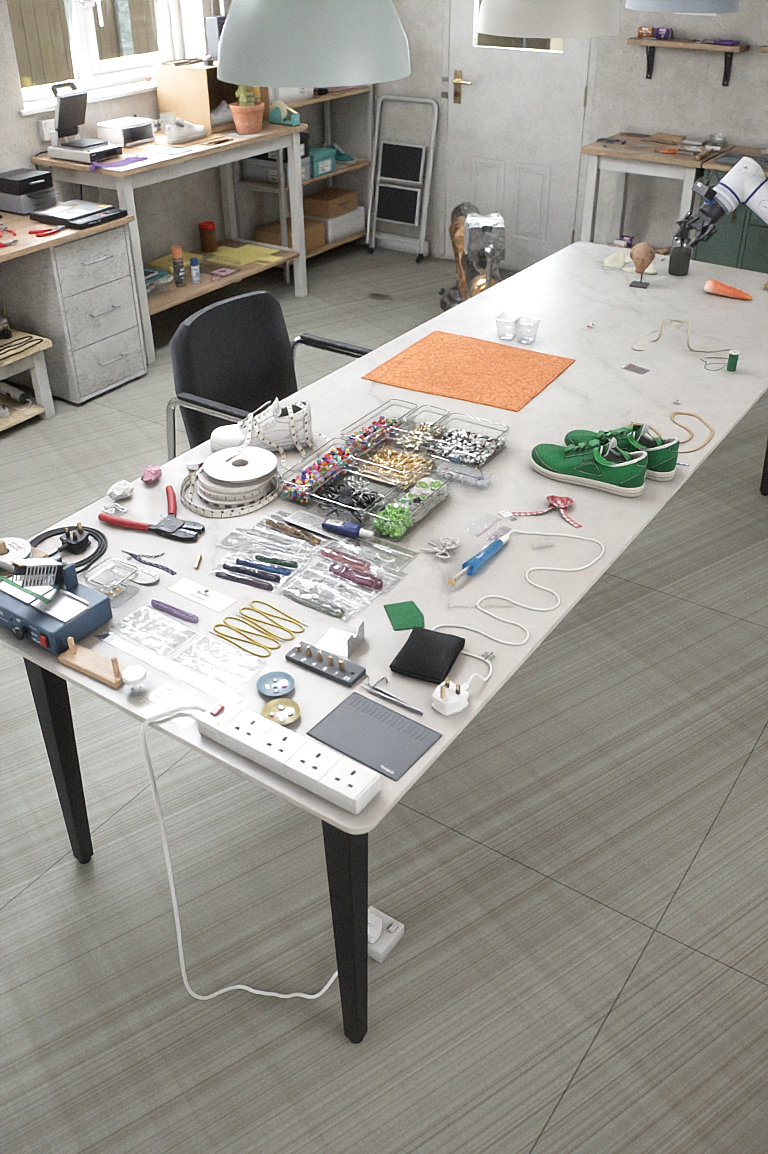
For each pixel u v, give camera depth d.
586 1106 1.787
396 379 2.627
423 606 1.788
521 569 1.883
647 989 1.984
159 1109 1.789
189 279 5.013
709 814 2.368
